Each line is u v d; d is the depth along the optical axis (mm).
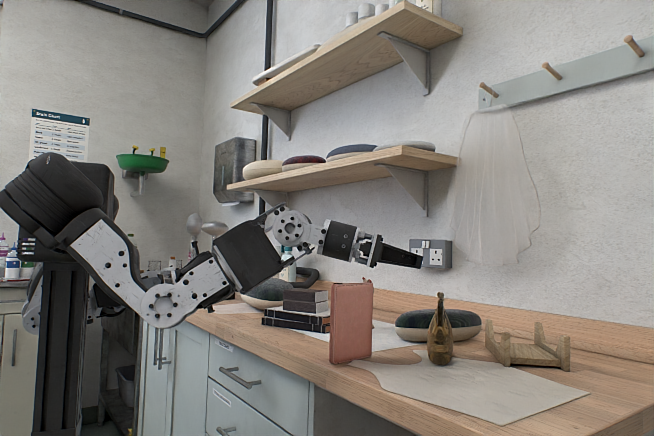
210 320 1248
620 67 965
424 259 1365
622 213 963
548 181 1100
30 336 2129
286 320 1145
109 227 601
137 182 2889
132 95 2890
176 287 597
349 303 841
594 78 1007
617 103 984
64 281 730
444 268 1301
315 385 874
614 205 976
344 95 1809
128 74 2881
